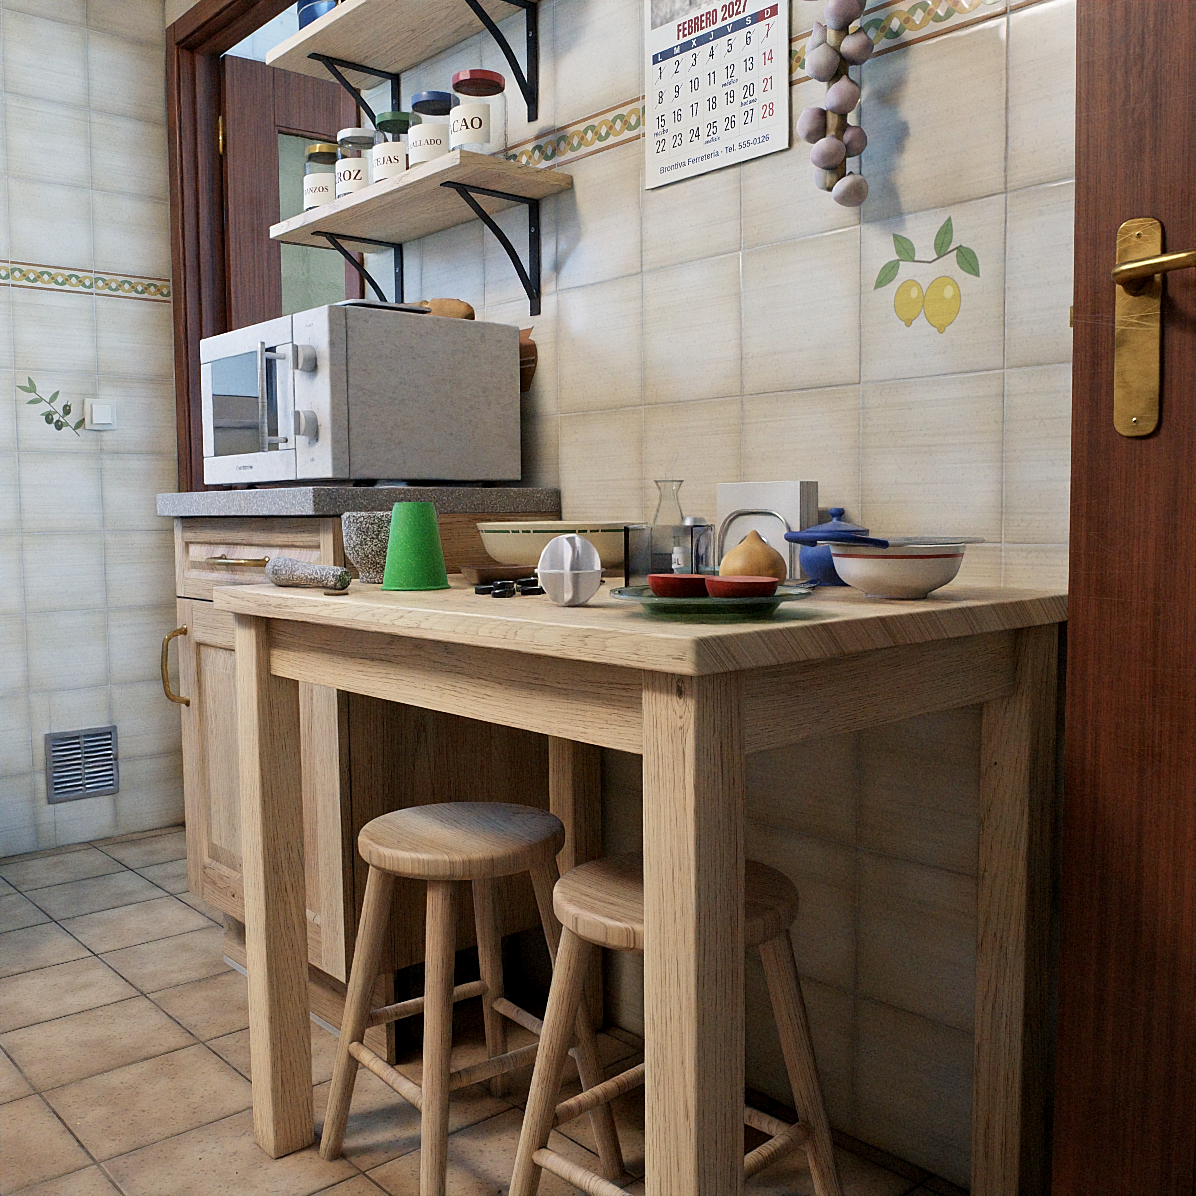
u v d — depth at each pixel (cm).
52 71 285.6
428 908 136.1
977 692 121.1
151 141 302.8
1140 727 104.2
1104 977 107.8
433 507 142.0
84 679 298.7
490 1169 149.4
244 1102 166.8
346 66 216.8
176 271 302.7
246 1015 196.0
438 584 140.9
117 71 296.0
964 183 136.0
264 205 309.0
